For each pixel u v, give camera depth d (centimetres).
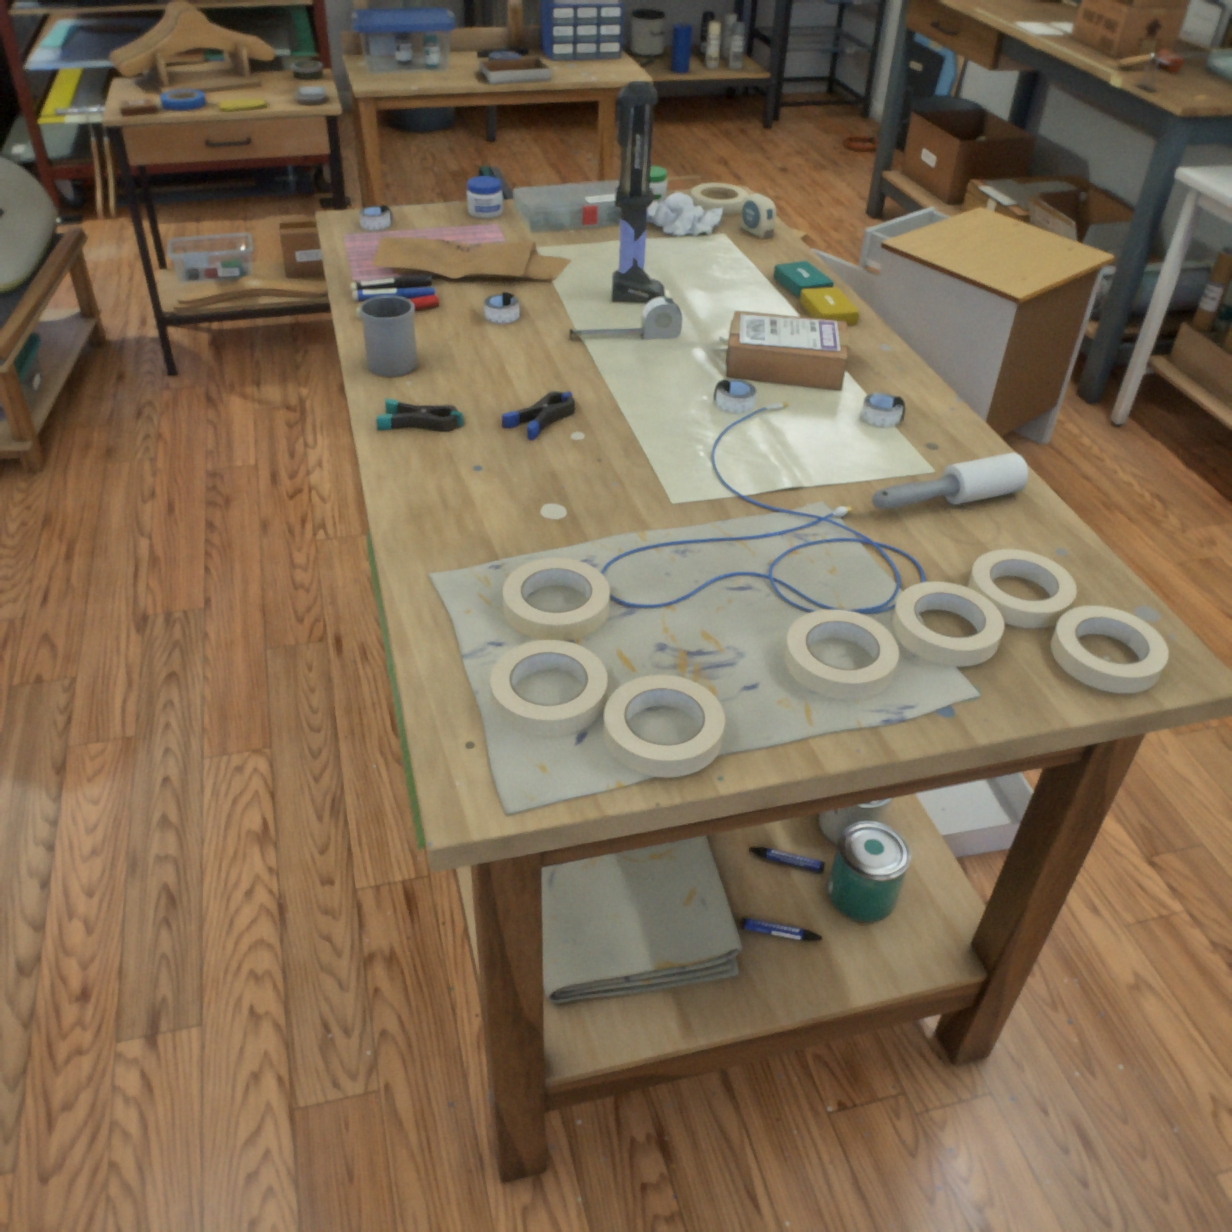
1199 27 343.2
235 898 198.5
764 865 177.9
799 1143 168.7
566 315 187.4
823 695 119.2
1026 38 345.9
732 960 163.2
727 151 525.8
